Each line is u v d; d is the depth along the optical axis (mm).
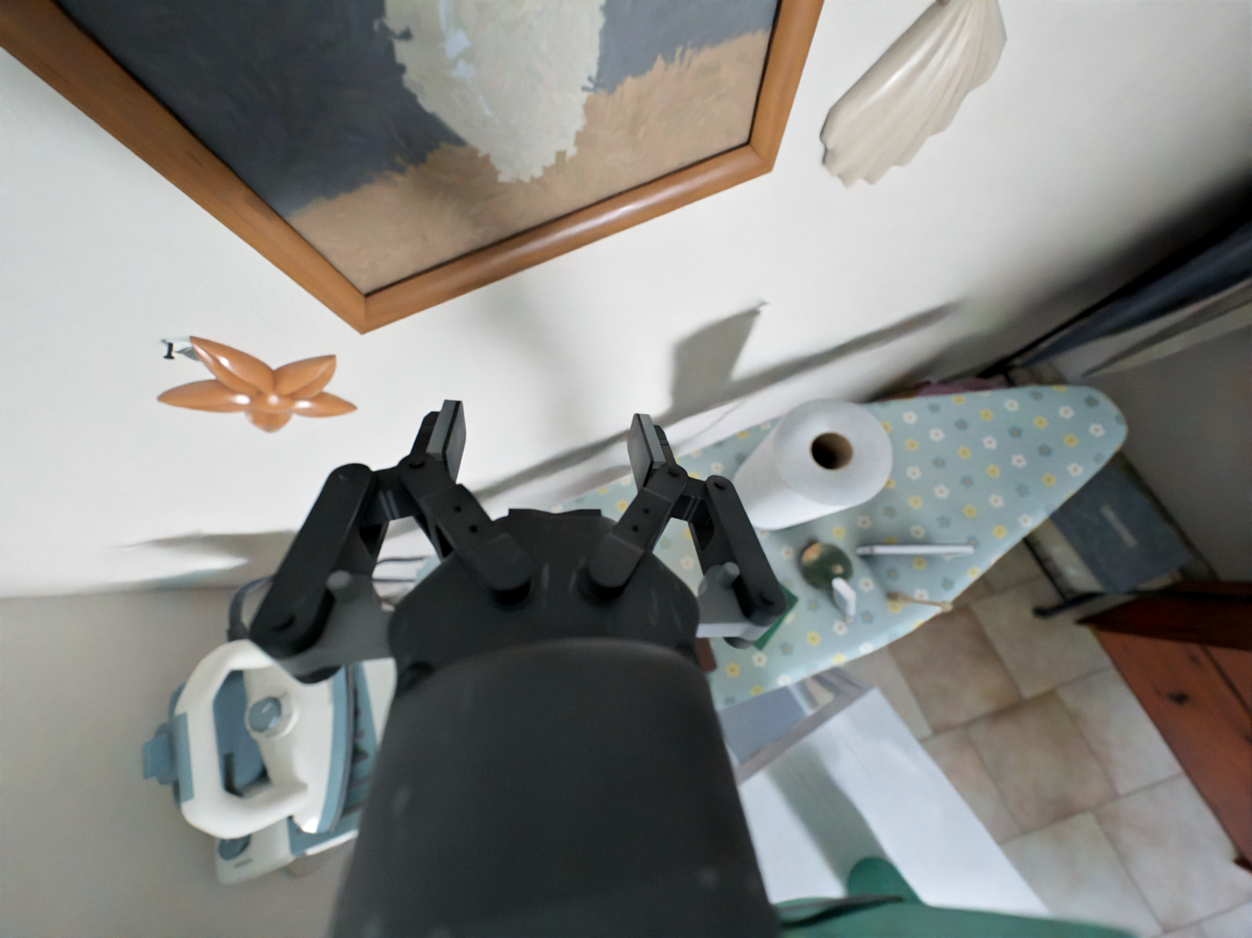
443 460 134
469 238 251
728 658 574
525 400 480
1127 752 1194
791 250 399
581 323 384
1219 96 426
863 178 326
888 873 532
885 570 579
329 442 412
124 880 464
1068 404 607
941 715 1267
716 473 641
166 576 566
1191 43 338
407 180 209
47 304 208
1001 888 540
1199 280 701
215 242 210
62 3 126
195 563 561
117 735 503
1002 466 596
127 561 486
